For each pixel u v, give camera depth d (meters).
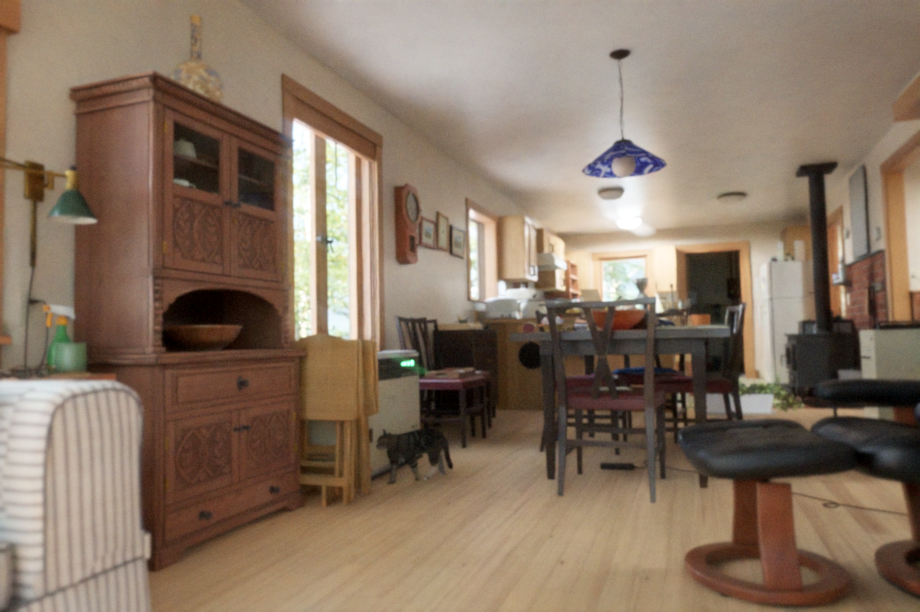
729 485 3.038
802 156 6.272
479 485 3.155
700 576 1.817
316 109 3.819
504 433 4.835
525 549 2.189
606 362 2.888
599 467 3.518
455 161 6.124
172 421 2.151
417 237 5.196
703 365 3.007
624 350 3.136
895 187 5.640
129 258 2.180
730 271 12.388
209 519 2.248
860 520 2.436
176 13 2.800
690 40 3.731
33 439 1.129
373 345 3.033
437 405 5.242
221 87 2.592
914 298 5.538
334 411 2.842
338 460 2.836
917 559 1.971
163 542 2.095
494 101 4.627
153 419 2.091
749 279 9.940
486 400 5.040
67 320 2.080
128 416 1.297
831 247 8.177
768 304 8.565
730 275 12.385
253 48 3.296
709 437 1.980
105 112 2.245
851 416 2.001
